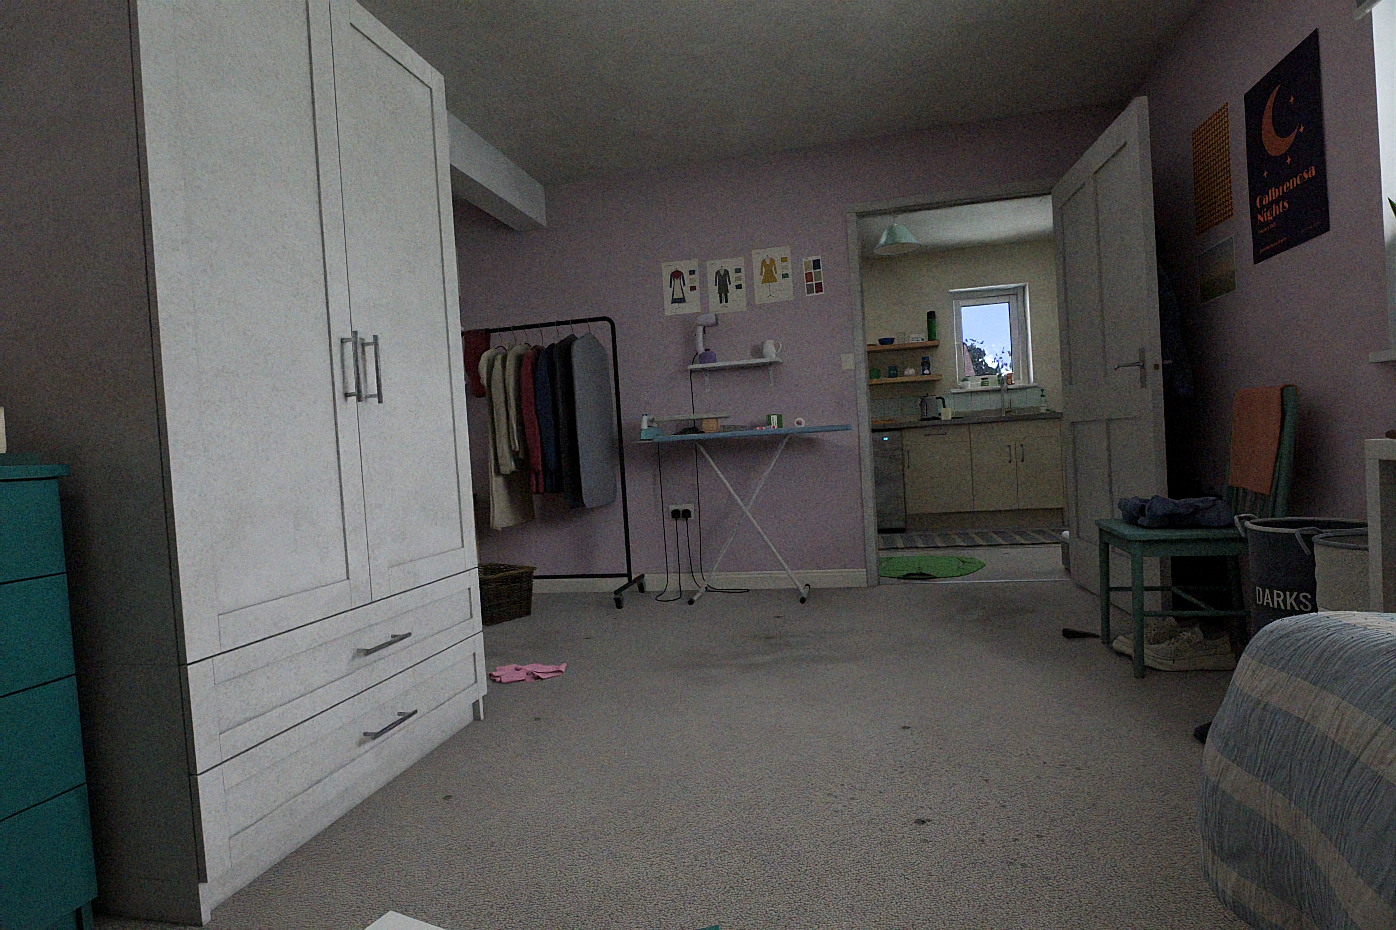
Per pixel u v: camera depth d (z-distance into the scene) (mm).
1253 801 619
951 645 2710
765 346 3862
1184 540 2189
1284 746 594
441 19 2549
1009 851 1359
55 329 1295
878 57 2999
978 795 1579
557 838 1512
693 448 4075
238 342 1415
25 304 1308
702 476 4070
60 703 1226
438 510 2056
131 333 1256
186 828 1274
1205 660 2249
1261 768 616
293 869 1449
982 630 2885
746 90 3214
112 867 1317
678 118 3448
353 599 1683
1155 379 2644
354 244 1754
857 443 3876
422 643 1933
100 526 1289
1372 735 504
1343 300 2024
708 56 2912
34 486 1206
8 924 1127
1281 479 2113
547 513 4287
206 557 1310
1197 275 2891
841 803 1584
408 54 2015
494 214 3932
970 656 2562
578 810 1628
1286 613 1829
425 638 1960
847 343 3866
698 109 3368
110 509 1282
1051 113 3600
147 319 1247
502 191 3697
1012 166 3650
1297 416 2094
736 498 3768
